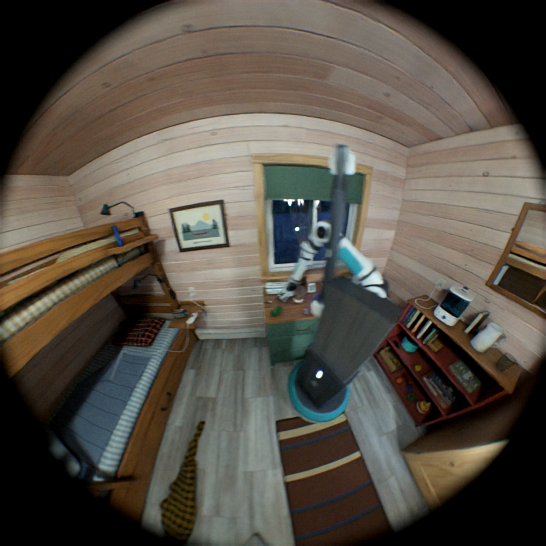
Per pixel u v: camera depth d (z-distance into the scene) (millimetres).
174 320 1141
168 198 868
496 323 311
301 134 762
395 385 881
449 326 549
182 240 1040
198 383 1102
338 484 363
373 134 751
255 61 273
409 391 777
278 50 225
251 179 901
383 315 296
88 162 528
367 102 449
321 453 574
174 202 890
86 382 475
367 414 767
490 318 352
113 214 806
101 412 369
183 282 1248
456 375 415
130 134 507
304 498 317
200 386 1076
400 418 644
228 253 1163
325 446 615
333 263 502
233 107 574
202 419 796
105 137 408
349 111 569
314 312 625
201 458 519
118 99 235
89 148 403
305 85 412
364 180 955
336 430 710
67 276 322
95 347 778
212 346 1552
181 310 1183
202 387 1070
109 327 1011
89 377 517
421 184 794
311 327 1045
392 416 683
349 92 411
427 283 884
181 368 1144
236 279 1298
